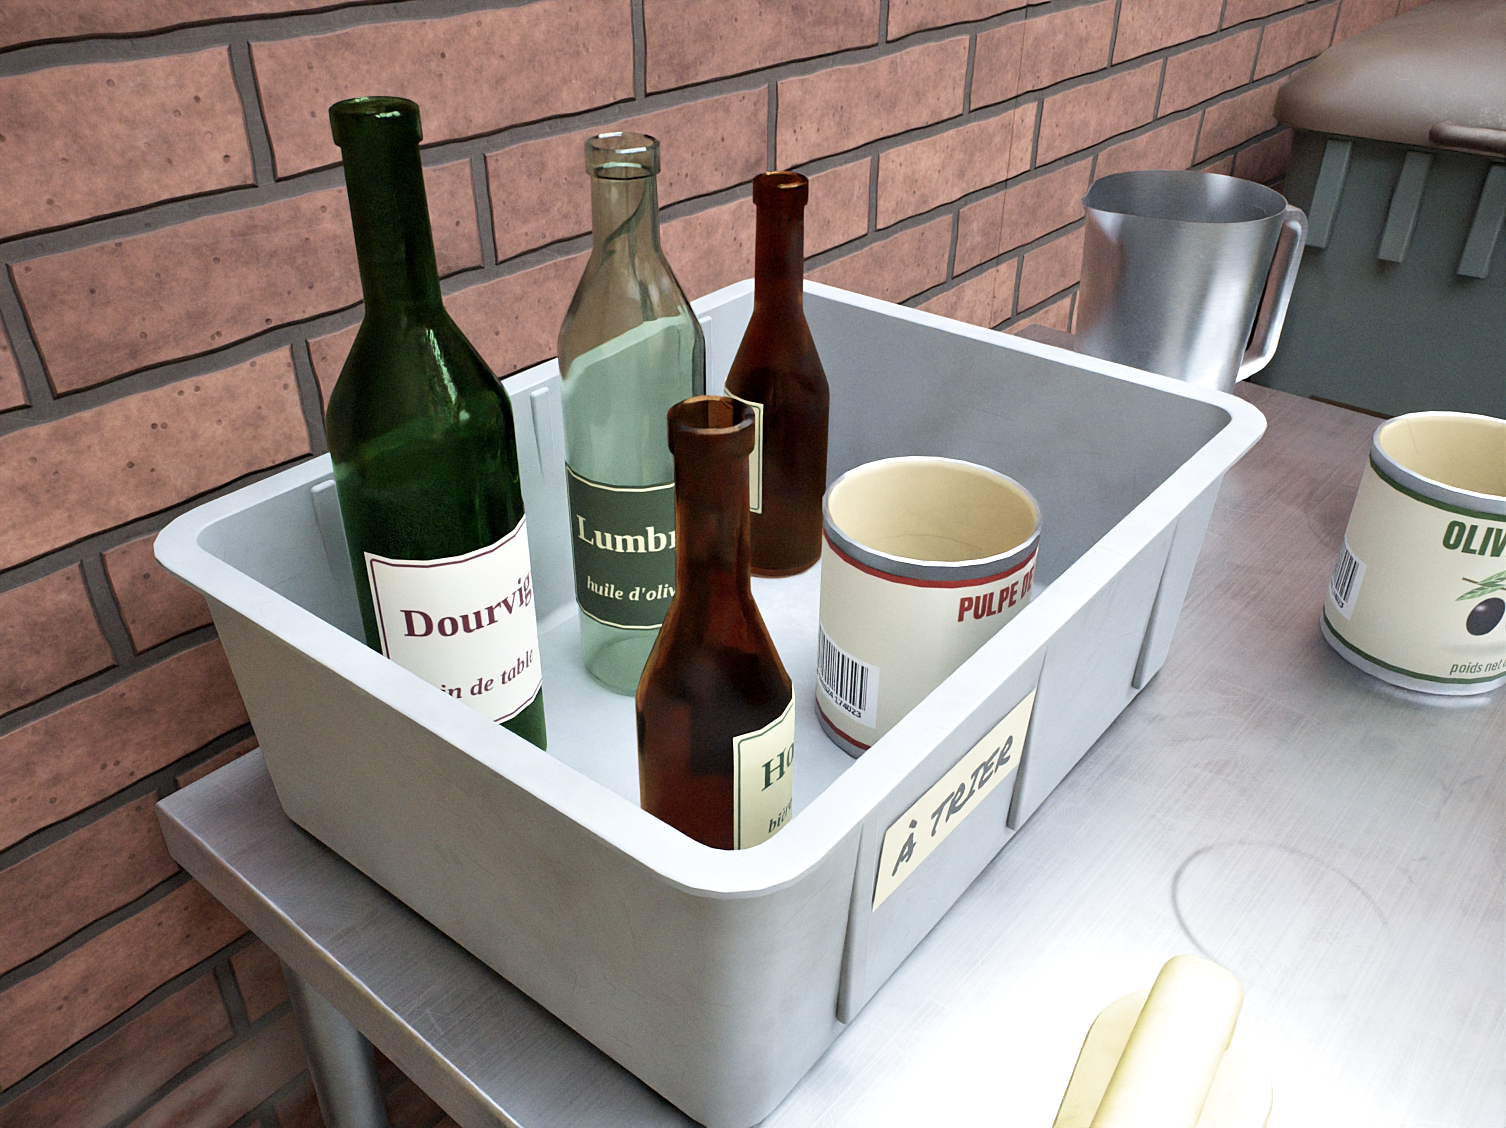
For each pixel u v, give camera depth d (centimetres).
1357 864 57.0
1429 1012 50.3
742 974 39.7
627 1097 46.7
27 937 59.7
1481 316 122.3
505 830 44.0
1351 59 120.8
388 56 57.7
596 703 64.4
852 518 61.9
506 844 44.5
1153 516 53.3
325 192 57.7
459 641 52.8
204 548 52.1
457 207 63.5
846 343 75.7
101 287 51.6
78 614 55.9
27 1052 62.0
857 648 57.6
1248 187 85.9
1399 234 122.0
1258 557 79.2
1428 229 121.7
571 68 65.9
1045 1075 47.7
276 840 57.7
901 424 75.4
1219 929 53.7
